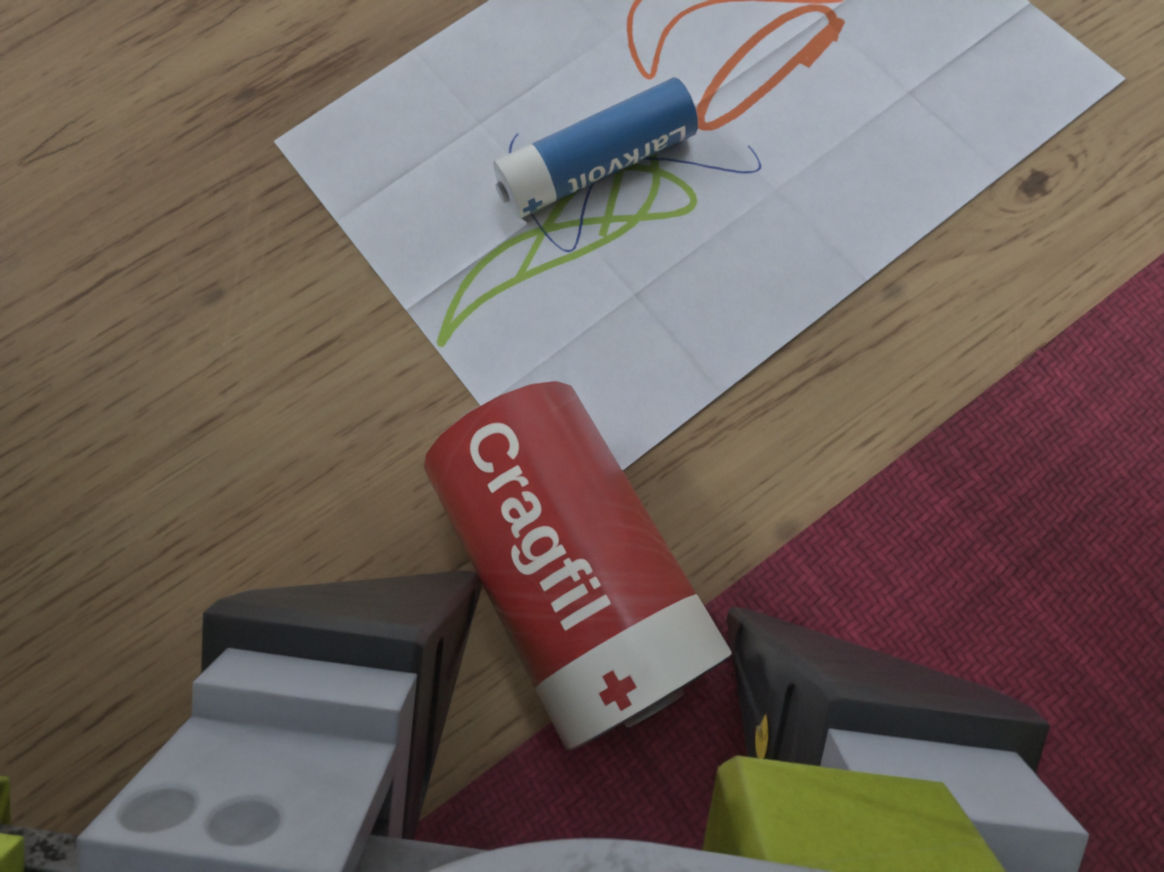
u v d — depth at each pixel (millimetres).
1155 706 147
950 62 194
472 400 176
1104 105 189
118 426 180
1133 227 179
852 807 67
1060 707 148
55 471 177
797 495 166
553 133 179
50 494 176
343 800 73
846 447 168
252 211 194
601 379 175
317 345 182
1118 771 144
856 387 172
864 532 160
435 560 166
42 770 158
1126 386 166
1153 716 147
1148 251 177
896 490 162
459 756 155
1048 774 145
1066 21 196
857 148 188
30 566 171
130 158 201
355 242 189
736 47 199
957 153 186
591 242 185
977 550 158
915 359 173
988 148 186
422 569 166
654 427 171
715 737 150
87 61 212
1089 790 144
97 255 193
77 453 178
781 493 166
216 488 174
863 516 161
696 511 166
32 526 174
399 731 83
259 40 210
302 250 190
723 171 188
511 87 199
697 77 197
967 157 186
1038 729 89
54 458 178
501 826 148
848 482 166
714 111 194
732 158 189
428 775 110
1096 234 179
